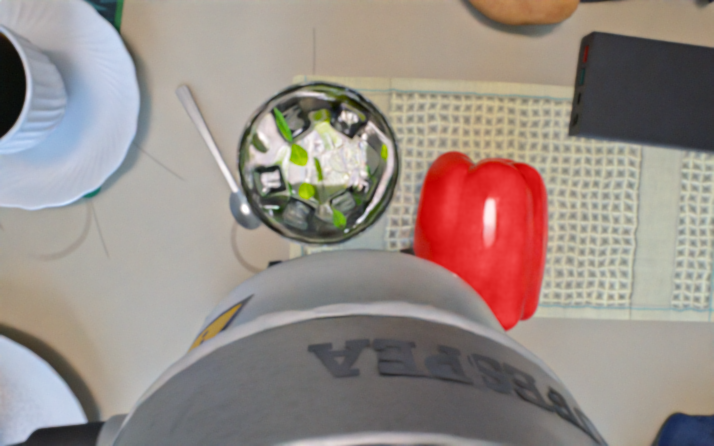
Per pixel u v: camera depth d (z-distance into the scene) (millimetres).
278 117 246
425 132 332
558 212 340
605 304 346
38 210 328
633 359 353
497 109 332
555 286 344
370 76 330
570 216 340
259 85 327
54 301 333
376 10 327
